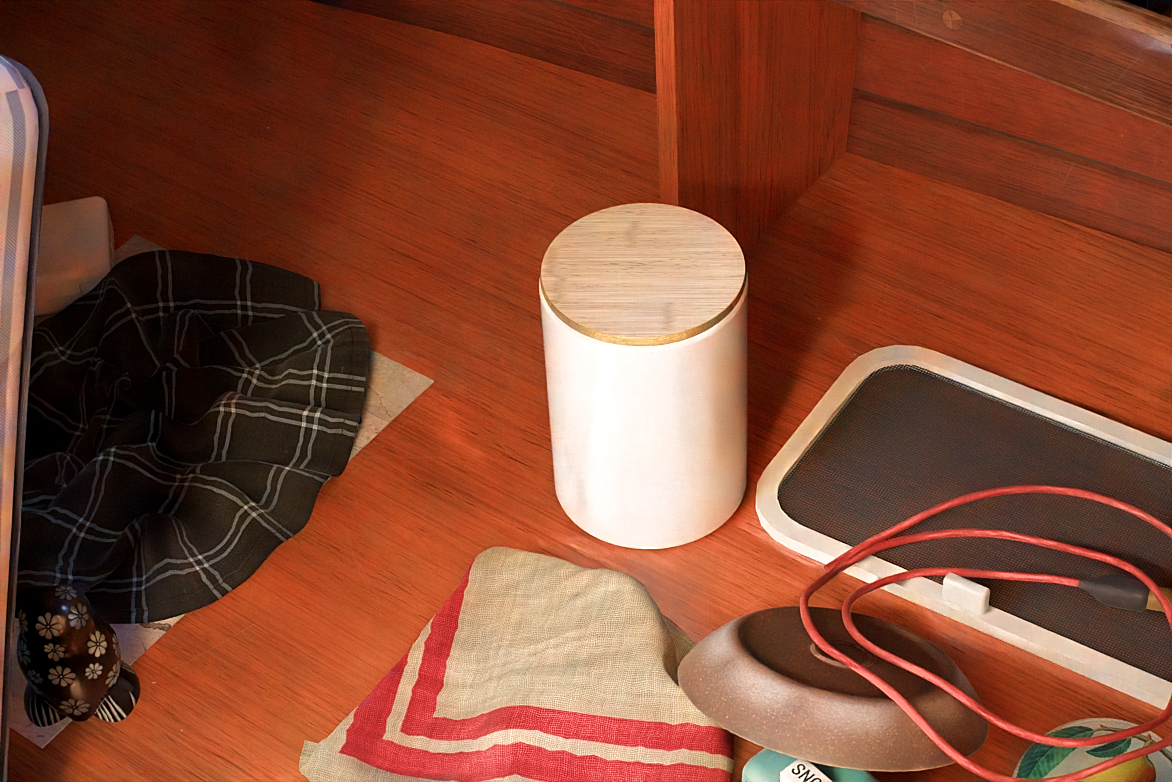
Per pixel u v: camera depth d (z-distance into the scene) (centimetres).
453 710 114.5
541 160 145.4
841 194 141.7
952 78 138.4
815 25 134.2
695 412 115.4
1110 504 121.7
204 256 134.7
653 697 111.4
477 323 135.0
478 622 117.8
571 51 152.0
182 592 120.1
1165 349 130.7
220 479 124.5
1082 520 121.2
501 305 136.0
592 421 116.2
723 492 120.8
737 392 117.3
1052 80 107.2
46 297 135.8
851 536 121.8
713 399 115.6
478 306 136.0
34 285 92.7
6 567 97.5
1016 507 122.2
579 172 144.4
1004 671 114.9
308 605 120.2
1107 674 113.3
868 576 119.2
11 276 90.6
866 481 124.6
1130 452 124.6
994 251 137.3
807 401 129.1
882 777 110.7
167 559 120.4
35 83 89.0
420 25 157.0
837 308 134.4
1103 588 116.2
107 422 130.1
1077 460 124.3
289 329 133.6
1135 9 102.6
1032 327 132.5
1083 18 103.9
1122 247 137.1
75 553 122.0
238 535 122.9
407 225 141.5
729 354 114.6
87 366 129.4
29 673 112.7
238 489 124.3
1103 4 103.1
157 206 144.1
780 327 133.5
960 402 128.0
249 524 122.8
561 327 113.3
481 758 111.6
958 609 116.9
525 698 112.3
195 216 143.2
